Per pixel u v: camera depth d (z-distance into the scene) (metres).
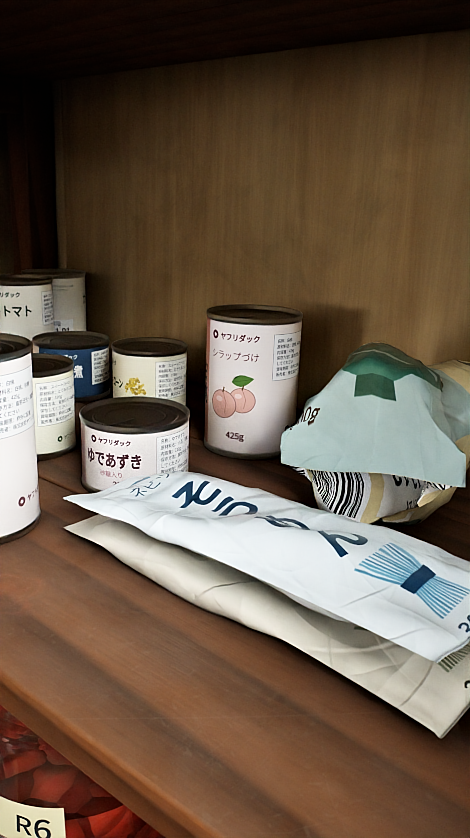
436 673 0.291
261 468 0.561
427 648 0.267
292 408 0.586
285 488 0.523
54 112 0.893
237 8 0.518
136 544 0.392
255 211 0.725
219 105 0.726
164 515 0.372
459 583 0.311
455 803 0.247
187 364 0.835
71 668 0.312
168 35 0.611
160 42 0.639
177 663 0.319
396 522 0.446
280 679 0.311
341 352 0.695
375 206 0.639
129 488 0.419
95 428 0.482
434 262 0.614
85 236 0.904
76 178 0.892
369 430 0.430
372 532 0.348
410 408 0.412
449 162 0.587
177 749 0.268
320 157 0.664
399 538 0.344
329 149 0.656
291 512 0.376
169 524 0.365
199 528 0.358
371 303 0.662
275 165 0.698
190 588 0.361
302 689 0.305
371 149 0.629
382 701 0.299
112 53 0.694
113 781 0.266
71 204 0.909
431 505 0.456
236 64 0.702
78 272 0.892
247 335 0.548
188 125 0.758
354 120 0.634
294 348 0.568
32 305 0.761
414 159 0.606
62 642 0.331
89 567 0.399
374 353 0.437
